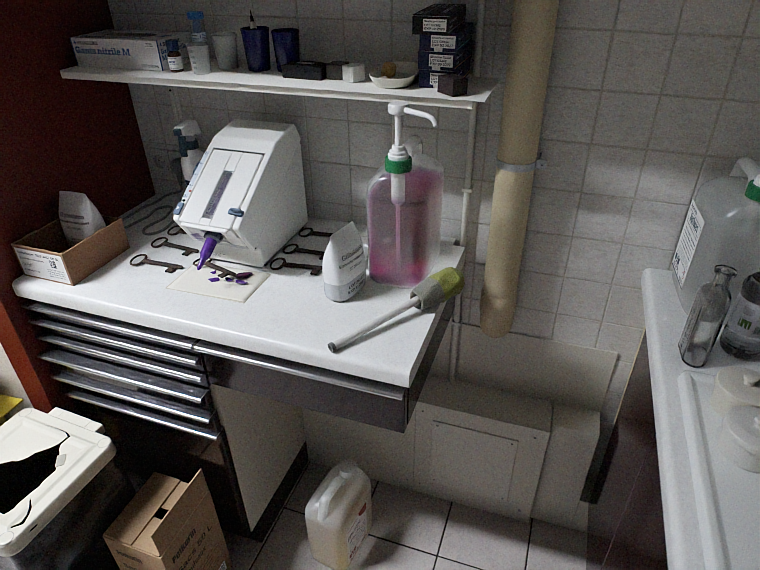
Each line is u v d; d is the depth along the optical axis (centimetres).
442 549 156.8
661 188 111.4
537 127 106.5
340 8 113.6
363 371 96.6
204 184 114.7
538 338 140.2
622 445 120.1
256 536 157.7
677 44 97.4
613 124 108.1
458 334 148.8
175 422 128.2
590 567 130.7
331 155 132.6
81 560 127.6
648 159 109.4
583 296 130.3
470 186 123.3
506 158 110.1
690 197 110.4
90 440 123.6
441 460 160.4
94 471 119.3
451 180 125.8
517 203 114.4
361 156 130.1
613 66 102.7
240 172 114.3
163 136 146.4
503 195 114.3
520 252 122.4
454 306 138.3
